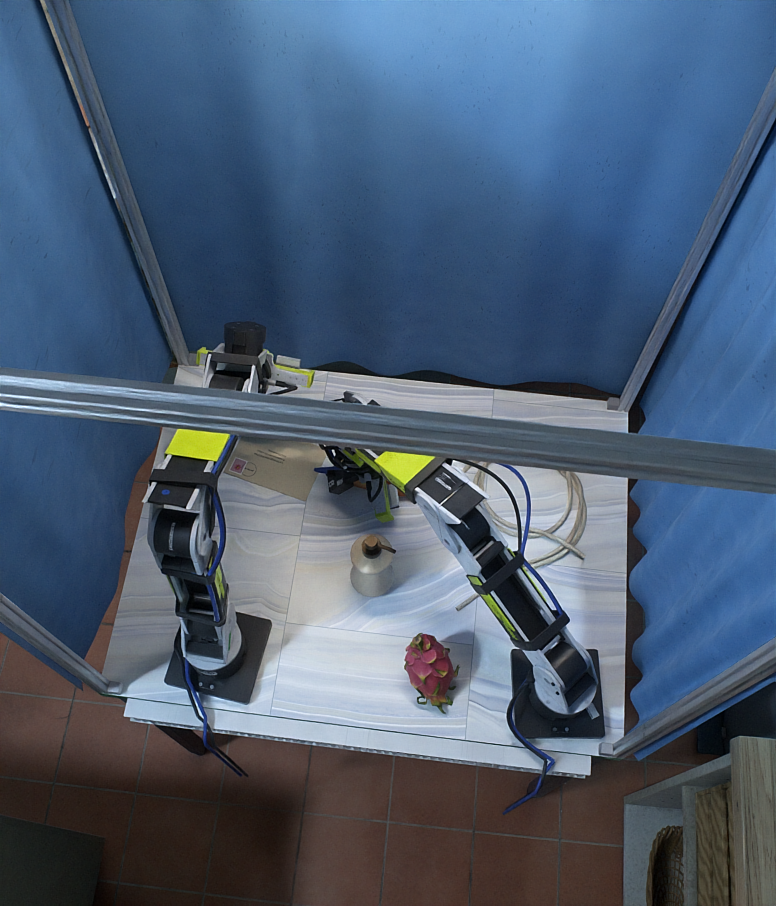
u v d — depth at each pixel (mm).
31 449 1136
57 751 2136
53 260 1133
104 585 1458
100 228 1302
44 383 533
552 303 1450
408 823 2068
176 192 1320
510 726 1389
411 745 1412
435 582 1518
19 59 997
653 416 1469
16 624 1073
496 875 2021
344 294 1504
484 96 1091
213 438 1165
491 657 1465
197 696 1420
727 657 1053
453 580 1519
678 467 506
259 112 1141
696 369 1282
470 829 2061
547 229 1280
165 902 2000
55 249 1129
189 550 1108
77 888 1803
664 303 1408
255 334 1291
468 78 1069
